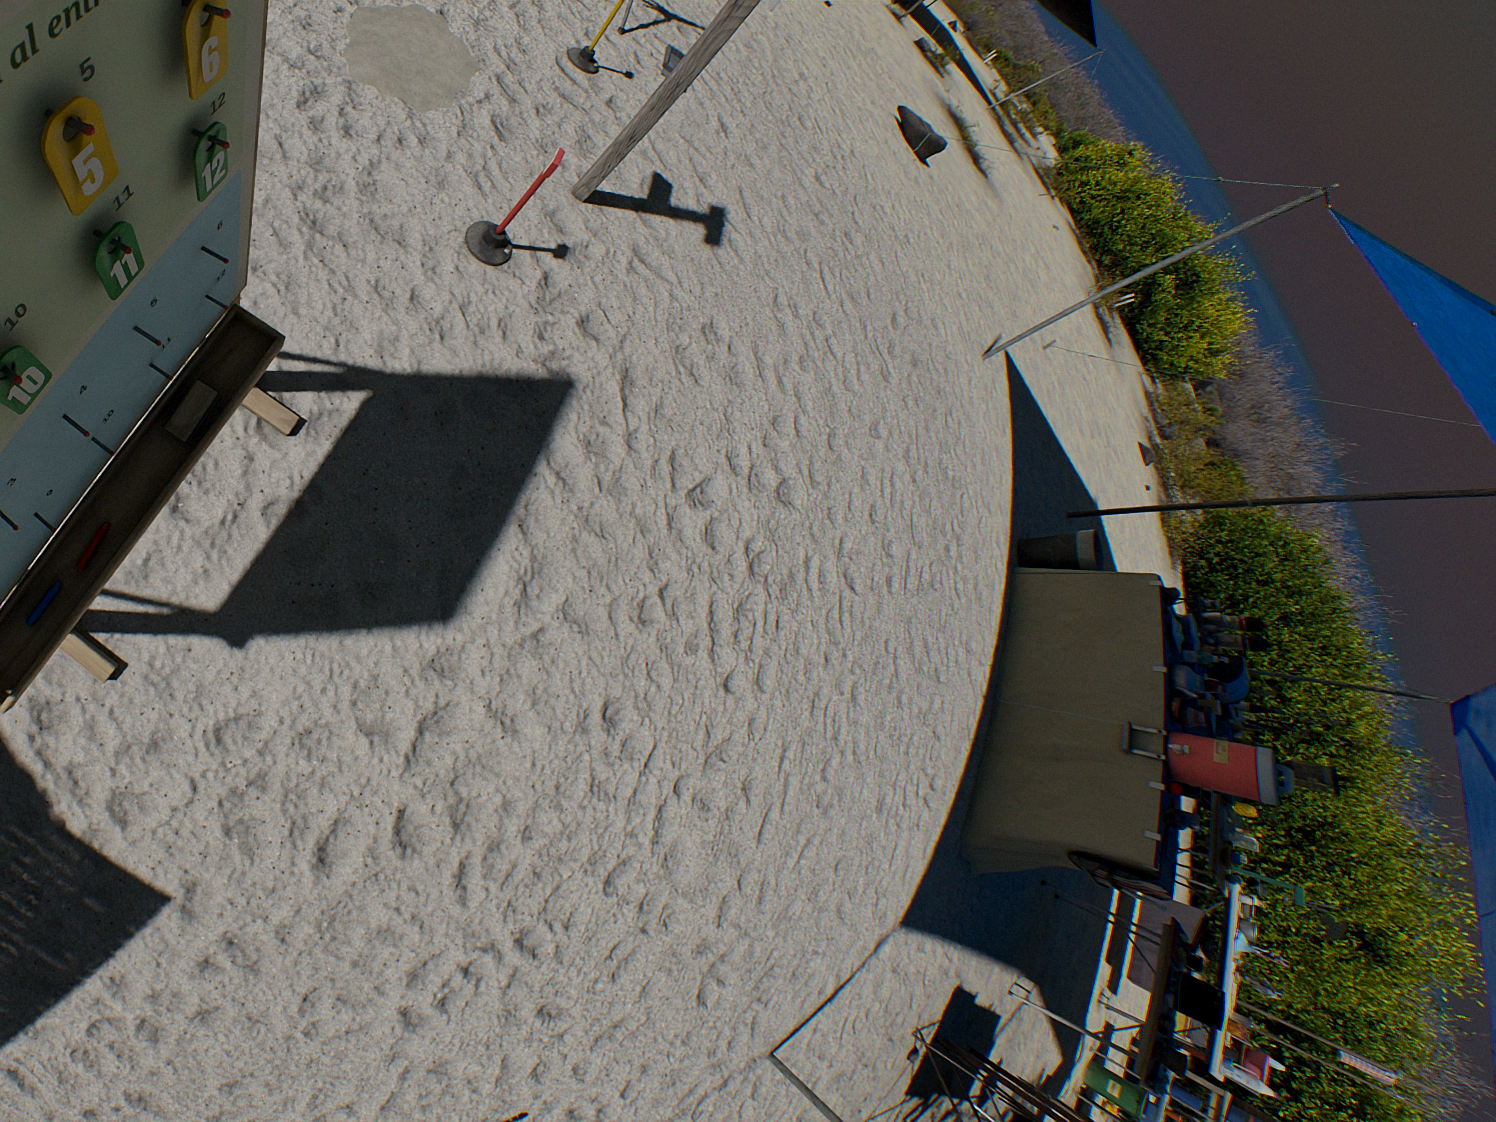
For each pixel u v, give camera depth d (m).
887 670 1.156
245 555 1.410
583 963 0.986
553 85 1.884
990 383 1.533
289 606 1.373
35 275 0.377
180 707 1.302
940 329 1.634
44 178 0.318
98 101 0.311
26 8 0.215
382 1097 0.853
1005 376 1.550
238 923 1.119
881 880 0.817
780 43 2.251
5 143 0.269
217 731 1.285
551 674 1.302
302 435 1.490
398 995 1.014
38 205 0.330
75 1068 0.911
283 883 1.157
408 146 1.762
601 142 1.805
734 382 1.532
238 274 0.843
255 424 1.498
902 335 1.609
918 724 1.039
